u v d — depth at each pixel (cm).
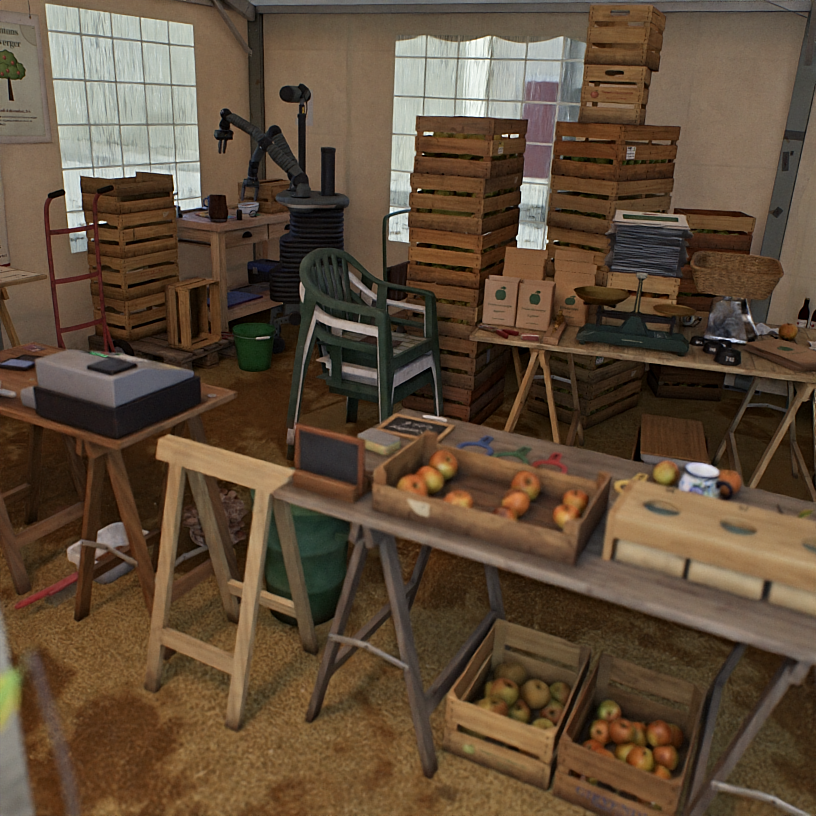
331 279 390.8
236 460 221.3
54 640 260.3
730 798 212.4
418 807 205.2
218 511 275.6
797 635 154.5
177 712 232.7
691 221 468.8
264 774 212.9
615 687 238.2
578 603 293.0
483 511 194.7
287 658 257.2
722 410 491.4
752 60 474.5
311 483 200.3
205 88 594.3
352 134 610.8
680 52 491.0
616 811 202.4
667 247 341.3
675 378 502.8
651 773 194.7
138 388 228.6
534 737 208.0
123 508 240.5
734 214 494.0
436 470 203.3
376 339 386.3
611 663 236.2
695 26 482.8
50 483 362.2
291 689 243.8
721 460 420.2
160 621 236.6
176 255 541.9
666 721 233.4
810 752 229.2
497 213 423.1
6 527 277.9
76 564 292.3
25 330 500.0
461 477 211.8
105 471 375.9
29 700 234.5
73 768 212.0
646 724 236.0
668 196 443.9
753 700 248.5
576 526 170.9
